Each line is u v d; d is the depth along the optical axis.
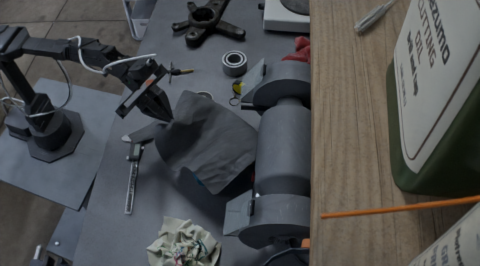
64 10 2.778
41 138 1.165
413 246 0.326
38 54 0.878
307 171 0.783
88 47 0.843
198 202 0.964
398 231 0.335
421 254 0.296
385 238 0.331
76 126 1.268
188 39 1.235
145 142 1.061
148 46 1.269
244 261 0.881
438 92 0.268
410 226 0.337
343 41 0.467
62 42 0.871
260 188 0.808
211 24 1.257
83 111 1.315
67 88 1.375
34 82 2.372
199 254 0.882
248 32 1.299
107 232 0.917
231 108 1.123
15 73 1.006
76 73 2.404
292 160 0.784
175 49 1.258
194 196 0.973
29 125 1.183
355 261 0.321
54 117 1.199
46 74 2.407
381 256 0.322
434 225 0.336
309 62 1.161
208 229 0.925
